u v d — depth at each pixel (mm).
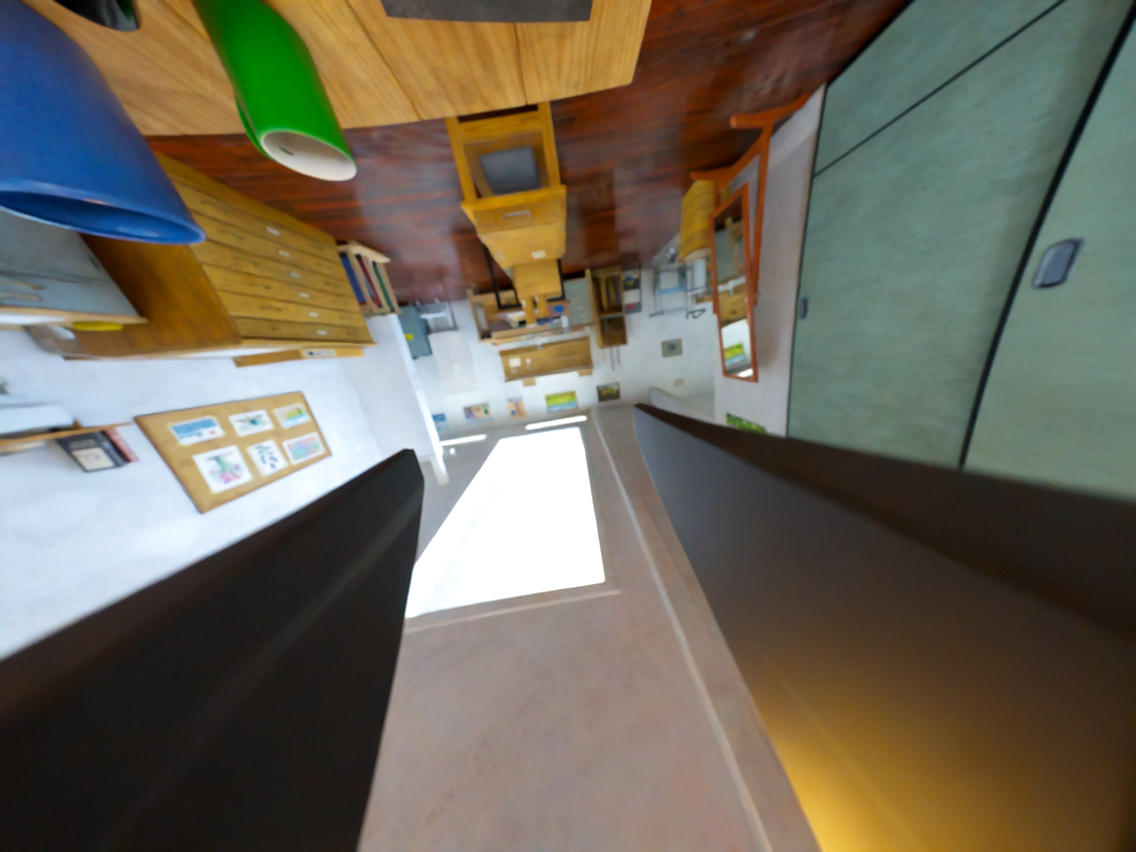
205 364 2025
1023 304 1073
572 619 1579
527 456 5056
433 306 5203
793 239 1916
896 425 1485
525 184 1518
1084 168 967
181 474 1827
